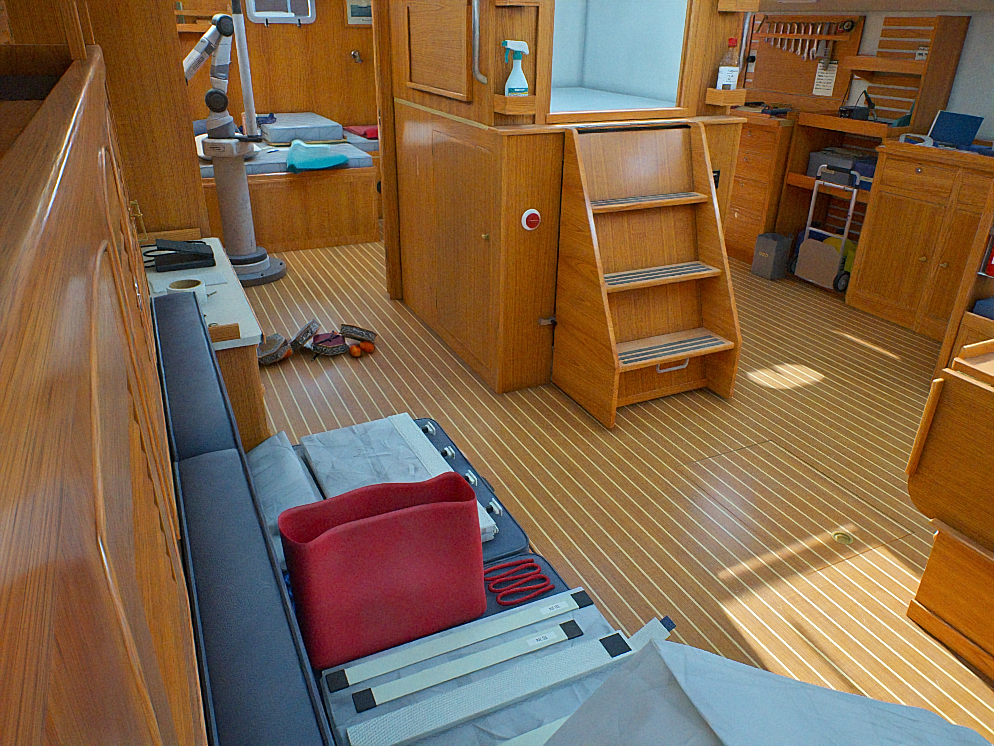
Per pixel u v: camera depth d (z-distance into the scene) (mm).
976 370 1581
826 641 1828
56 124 374
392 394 2987
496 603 1301
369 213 4902
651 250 2865
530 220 2708
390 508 1274
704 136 2830
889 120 4122
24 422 130
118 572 267
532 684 1092
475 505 1189
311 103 5851
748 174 4490
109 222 608
